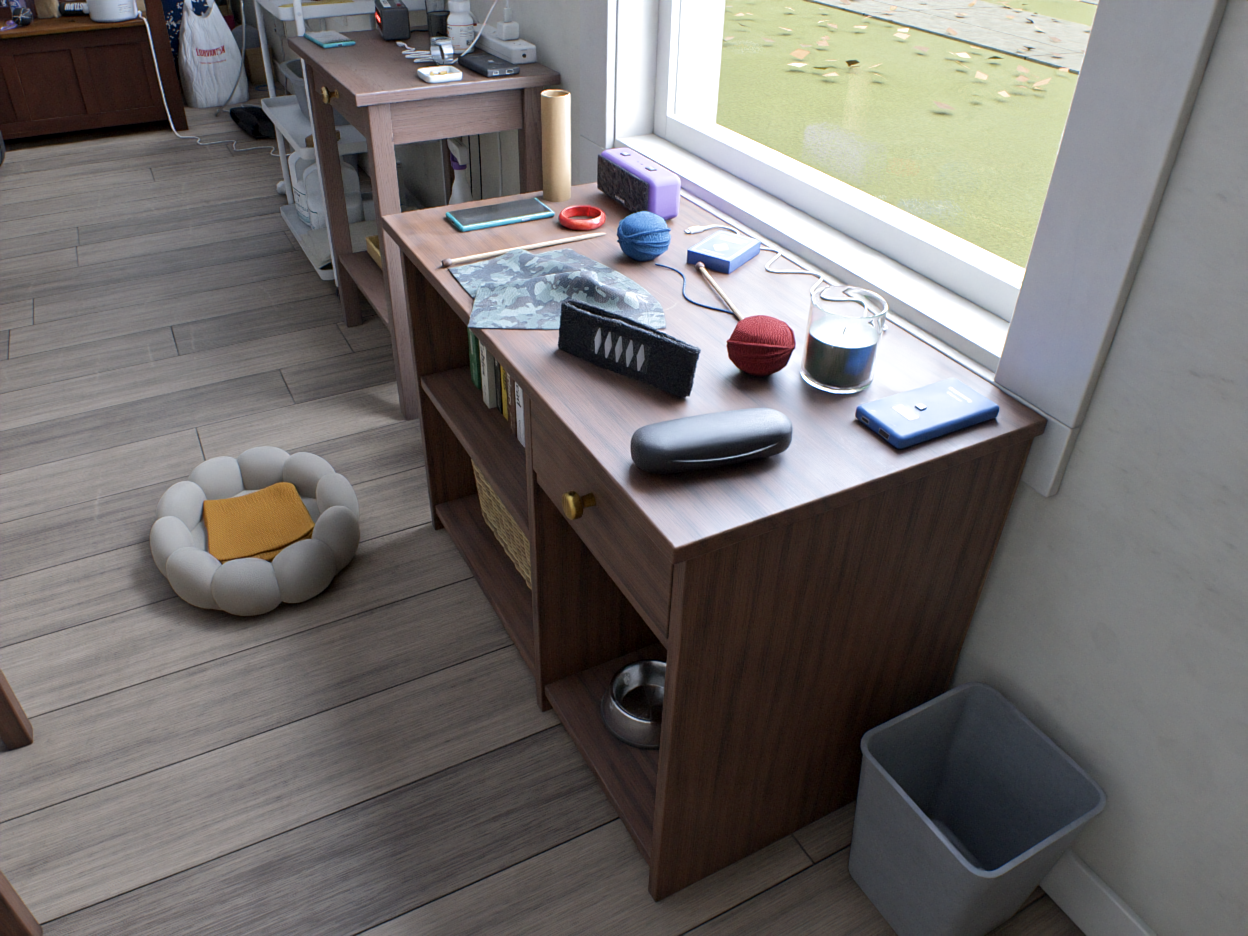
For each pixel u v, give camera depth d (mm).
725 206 1415
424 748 1319
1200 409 822
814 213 1353
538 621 1265
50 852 1161
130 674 1413
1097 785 994
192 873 1148
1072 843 1104
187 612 1527
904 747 1104
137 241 2829
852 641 1018
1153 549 904
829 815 1244
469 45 1859
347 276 2299
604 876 1165
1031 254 923
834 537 893
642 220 1223
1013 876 962
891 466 875
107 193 3187
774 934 1106
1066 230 879
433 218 1374
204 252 2762
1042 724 1102
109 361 2210
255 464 1715
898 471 870
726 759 1024
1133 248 821
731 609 874
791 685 1005
